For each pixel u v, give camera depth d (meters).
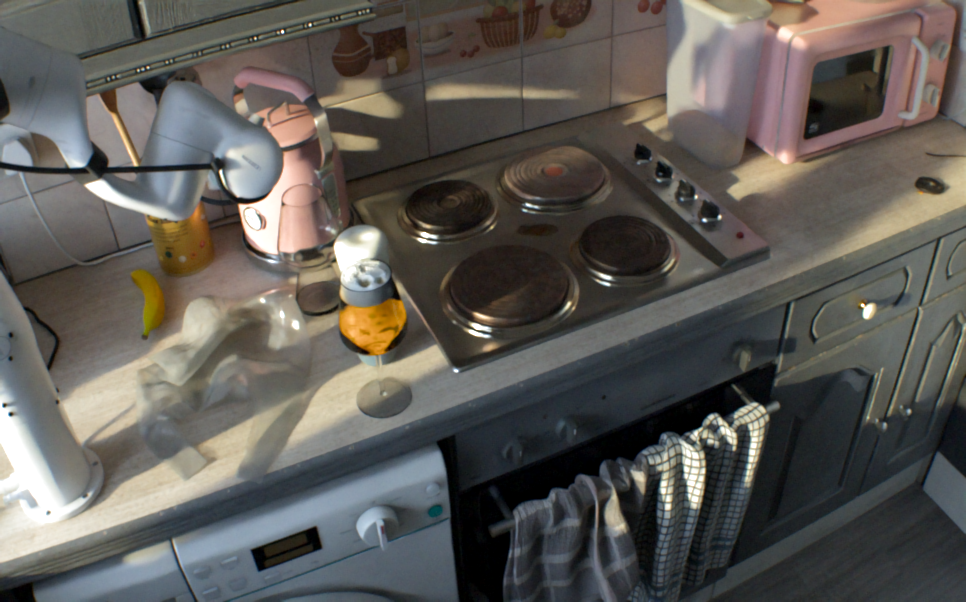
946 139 1.687
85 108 0.824
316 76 1.518
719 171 1.620
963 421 1.940
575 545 1.370
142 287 1.397
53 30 0.988
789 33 1.475
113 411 1.216
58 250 1.472
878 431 1.760
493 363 1.257
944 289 1.632
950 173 1.586
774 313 1.409
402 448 1.183
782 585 1.960
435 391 1.220
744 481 1.514
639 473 1.360
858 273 1.463
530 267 1.384
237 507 1.112
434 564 1.331
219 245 1.522
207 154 0.922
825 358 1.554
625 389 1.342
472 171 1.653
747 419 1.433
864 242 1.429
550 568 1.405
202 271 1.466
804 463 1.734
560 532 1.360
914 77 1.624
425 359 1.271
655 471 1.378
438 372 1.249
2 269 1.013
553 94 1.748
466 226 1.492
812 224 1.476
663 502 1.410
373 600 1.288
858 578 1.950
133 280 1.428
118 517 1.066
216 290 1.423
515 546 1.327
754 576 1.988
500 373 1.241
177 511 1.076
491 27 1.611
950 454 2.006
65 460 1.047
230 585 1.159
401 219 1.536
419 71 1.598
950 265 1.597
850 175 1.592
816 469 1.773
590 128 1.767
